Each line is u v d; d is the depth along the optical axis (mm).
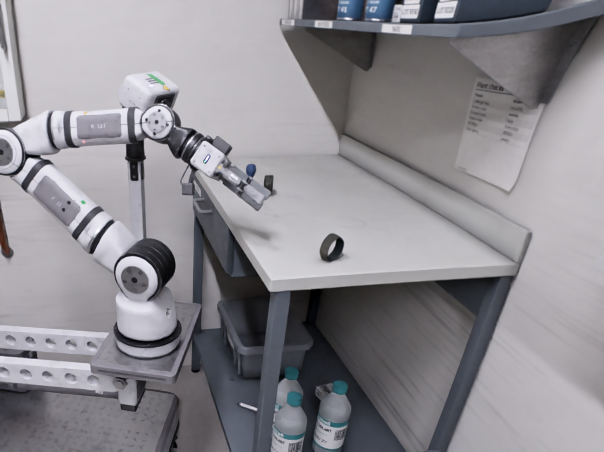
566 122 891
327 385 1715
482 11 847
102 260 1135
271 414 1155
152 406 1622
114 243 1105
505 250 1035
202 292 2027
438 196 1244
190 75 1593
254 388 1761
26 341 1450
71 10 1452
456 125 1170
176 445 1714
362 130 1620
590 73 859
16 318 1985
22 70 1524
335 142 1767
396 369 1543
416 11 940
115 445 1479
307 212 1263
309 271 981
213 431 1869
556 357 945
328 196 1369
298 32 1559
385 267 992
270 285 965
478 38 855
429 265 999
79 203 1109
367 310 1693
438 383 1339
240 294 2055
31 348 1455
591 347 872
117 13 1472
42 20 1457
